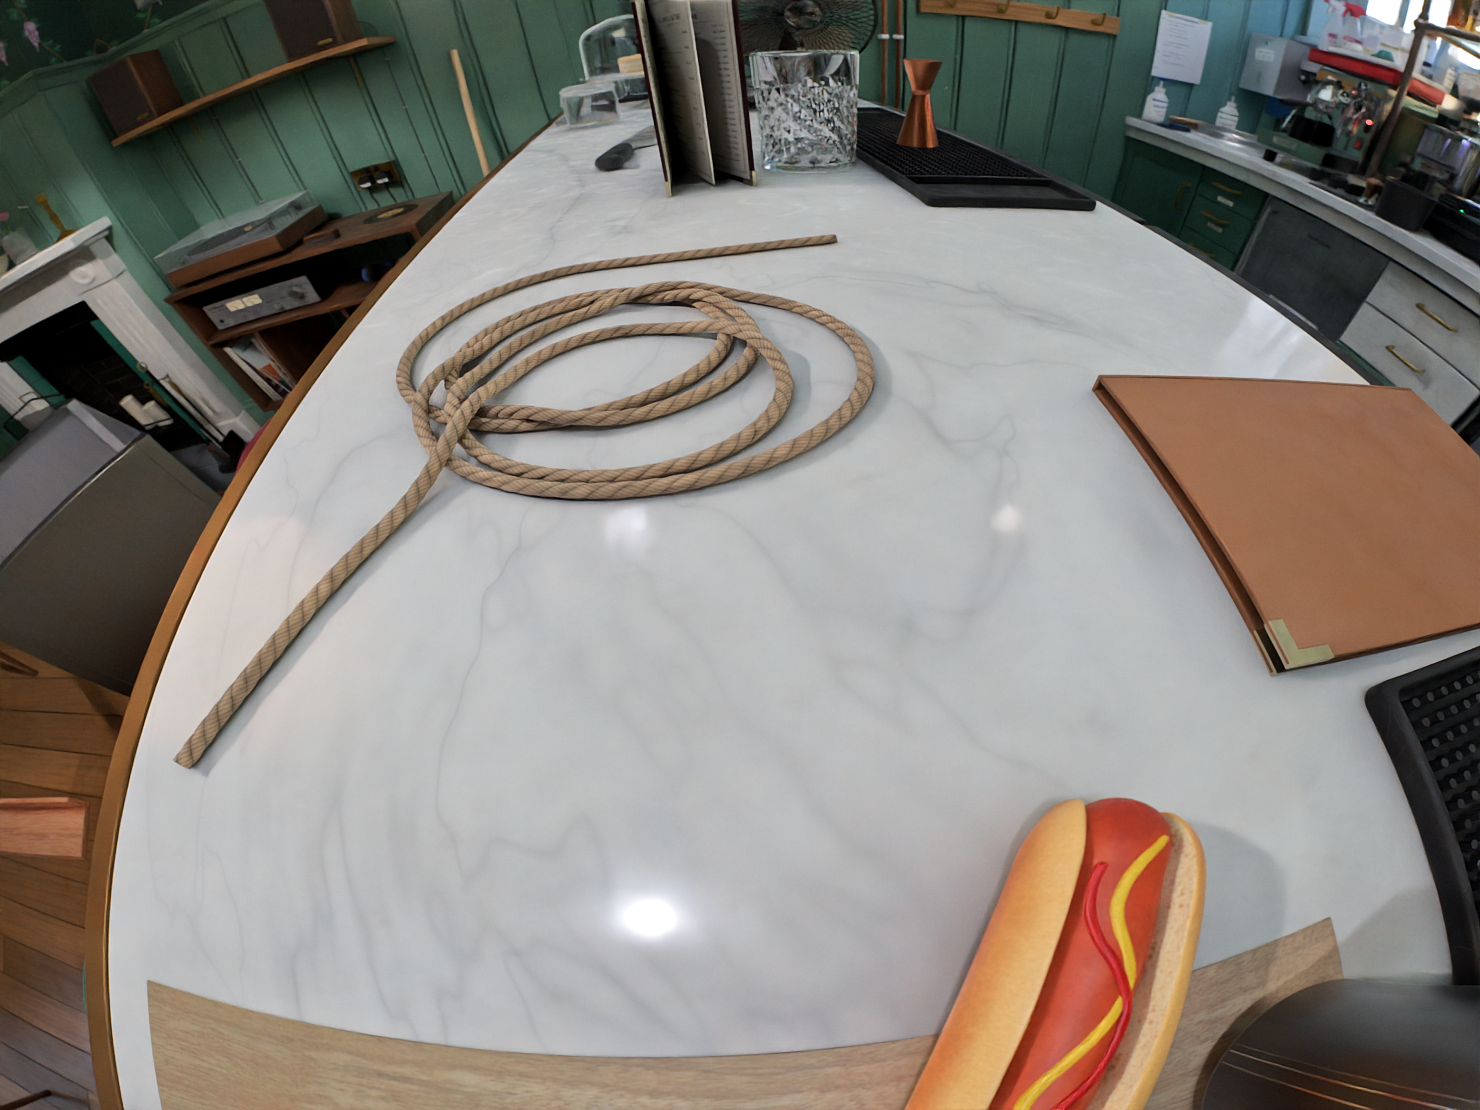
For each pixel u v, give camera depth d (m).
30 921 0.781
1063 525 0.195
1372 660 0.147
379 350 0.318
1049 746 0.146
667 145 0.487
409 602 0.193
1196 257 0.353
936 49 1.289
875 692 0.162
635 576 0.194
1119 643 0.164
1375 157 0.857
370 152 1.425
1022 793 0.139
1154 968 0.086
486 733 0.161
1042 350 0.266
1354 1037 0.052
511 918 0.125
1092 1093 0.067
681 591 0.189
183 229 1.415
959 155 0.507
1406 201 0.735
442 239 0.453
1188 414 0.215
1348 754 0.129
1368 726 0.133
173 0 0.704
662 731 0.159
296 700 0.170
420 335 0.310
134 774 0.150
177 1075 0.079
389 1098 0.087
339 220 1.556
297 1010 0.103
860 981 0.111
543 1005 0.110
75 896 0.864
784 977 0.113
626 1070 0.097
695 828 0.140
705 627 0.180
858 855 0.133
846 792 0.144
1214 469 0.193
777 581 0.189
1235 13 0.983
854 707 0.160
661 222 0.416
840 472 0.218
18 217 0.960
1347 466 0.190
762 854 0.135
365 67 1.153
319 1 0.803
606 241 0.397
